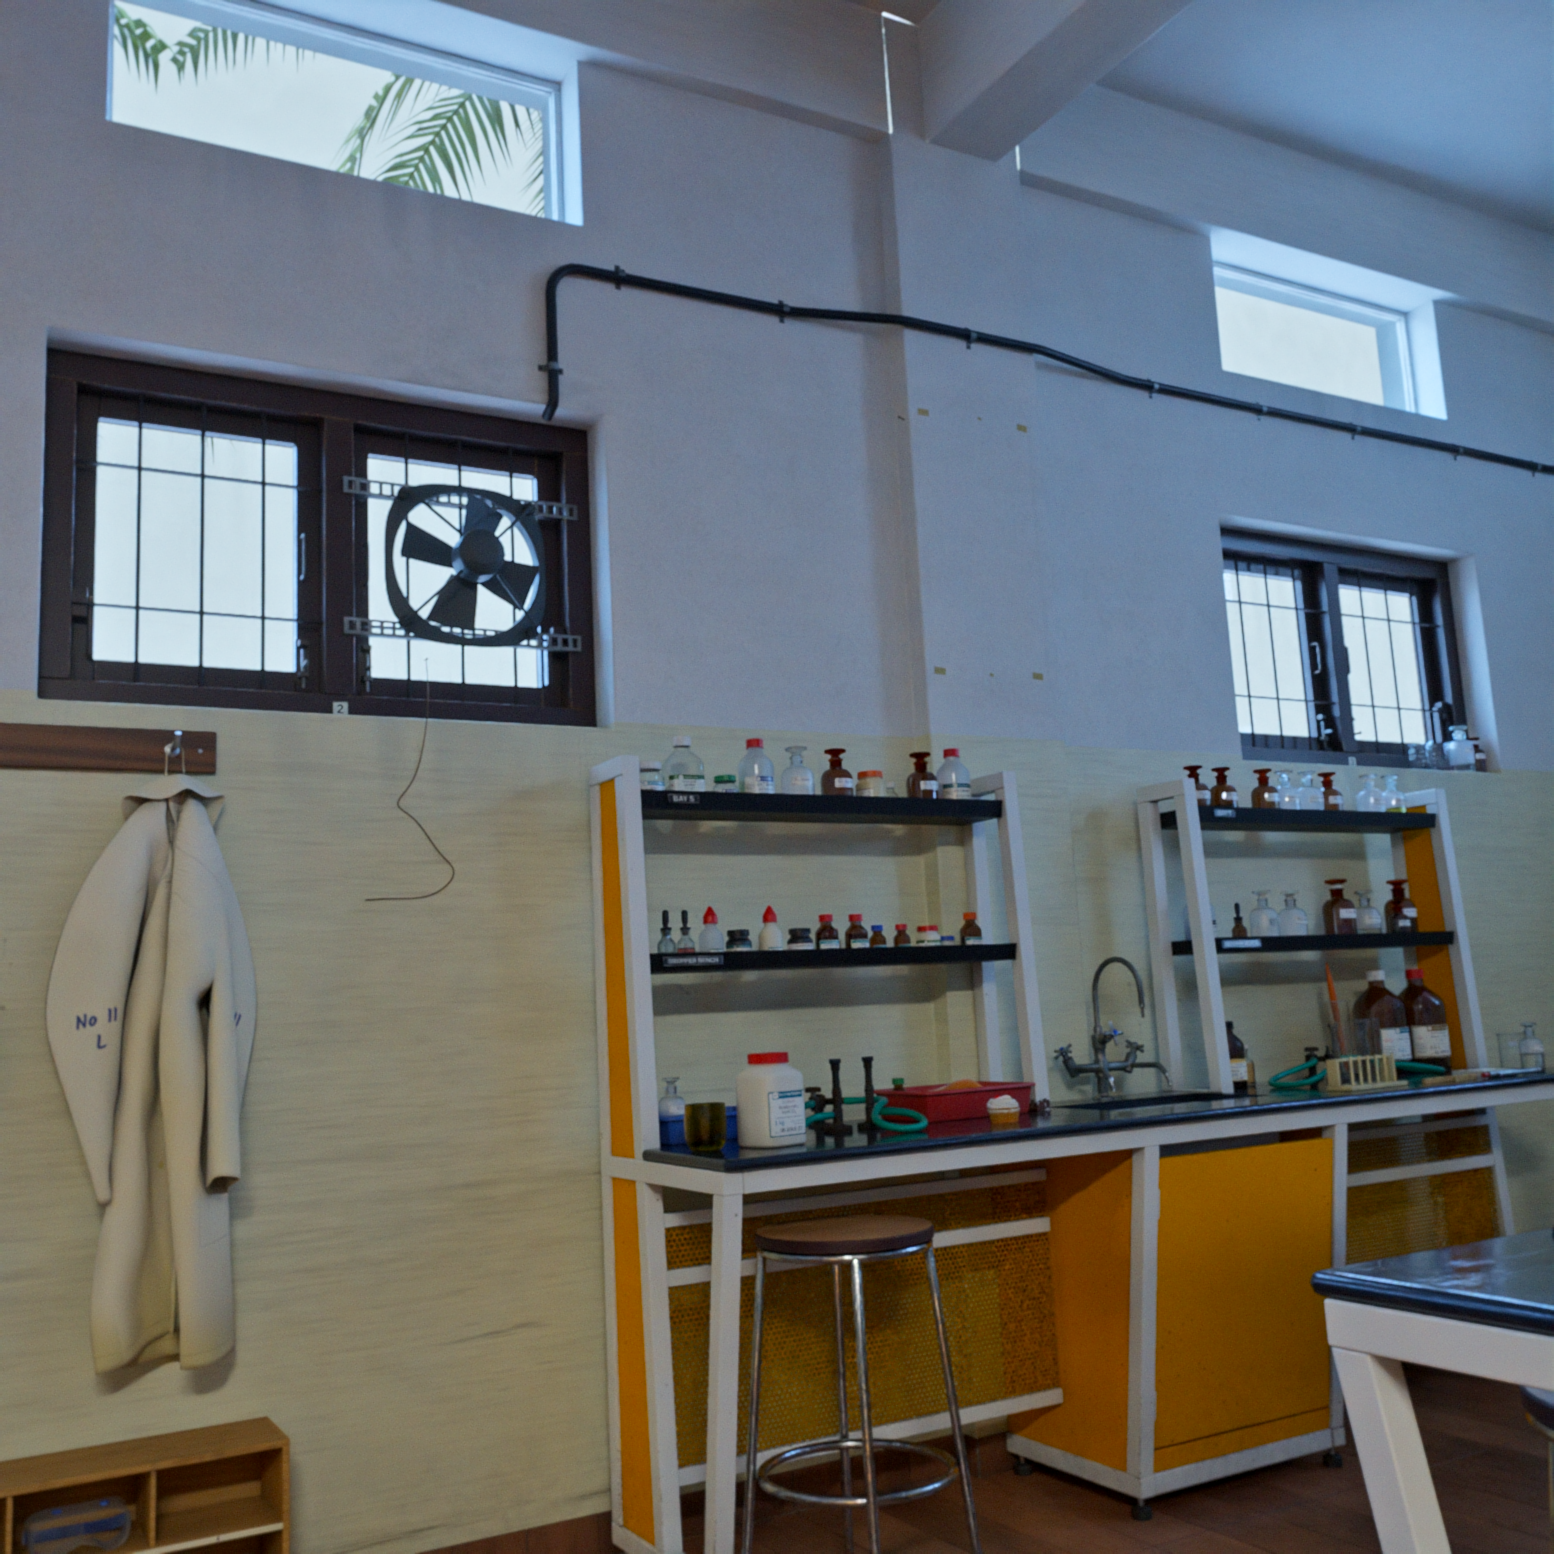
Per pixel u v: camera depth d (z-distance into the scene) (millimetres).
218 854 2809
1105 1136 3067
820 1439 3010
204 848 2781
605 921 3143
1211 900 4146
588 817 3284
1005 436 3966
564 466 3504
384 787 3076
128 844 2739
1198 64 4277
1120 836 4022
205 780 2908
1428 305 5085
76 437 3041
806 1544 3059
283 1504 2597
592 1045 3205
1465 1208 4196
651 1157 2890
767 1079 2829
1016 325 4049
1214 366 4496
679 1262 3223
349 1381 2862
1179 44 4182
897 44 4000
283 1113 2881
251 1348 2788
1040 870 3793
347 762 3047
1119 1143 3081
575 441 3527
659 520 3488
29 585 2810
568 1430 3050
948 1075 3580
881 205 3960
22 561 2811
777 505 3654
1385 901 4489
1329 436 4703
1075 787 3972
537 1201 3094
